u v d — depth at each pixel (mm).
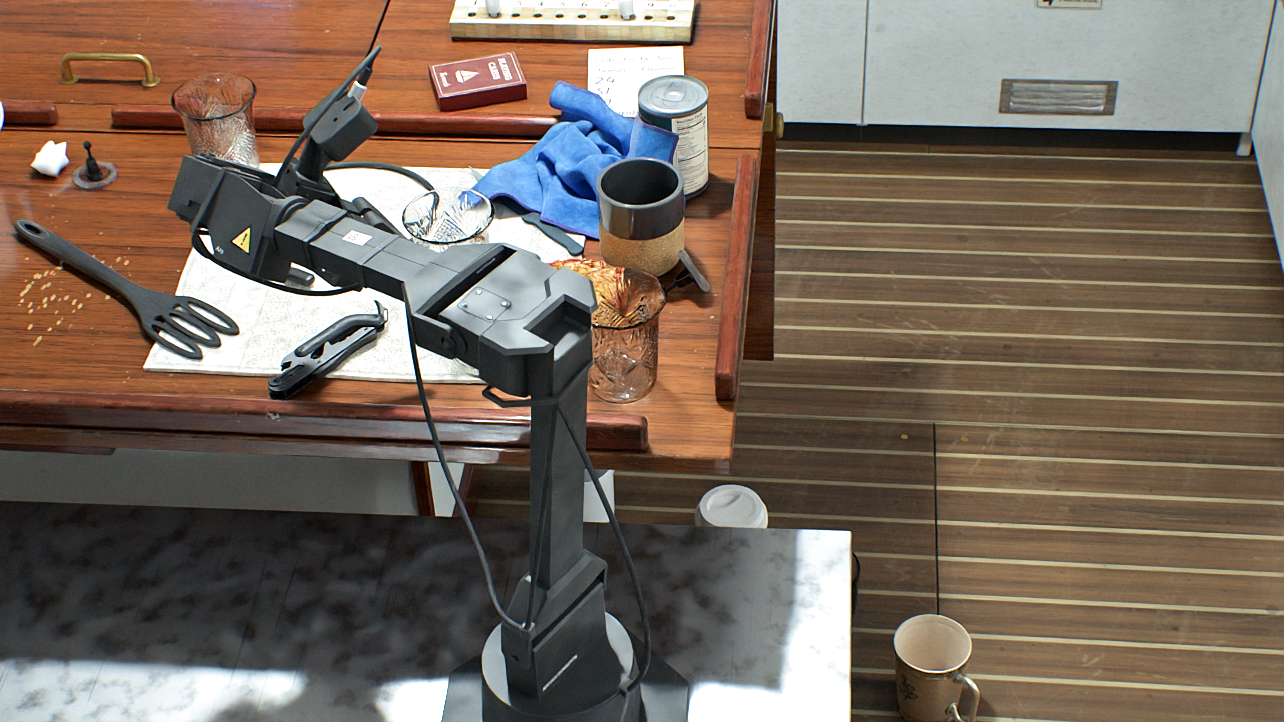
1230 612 2464
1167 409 2751
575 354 1378
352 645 1741
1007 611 2482
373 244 1457
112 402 1685
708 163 1918
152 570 1822
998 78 3137
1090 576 2520
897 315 2934
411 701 1690
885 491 2654
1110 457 2683
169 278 1861
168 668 1731
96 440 1709
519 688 1587
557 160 1915
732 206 1861
